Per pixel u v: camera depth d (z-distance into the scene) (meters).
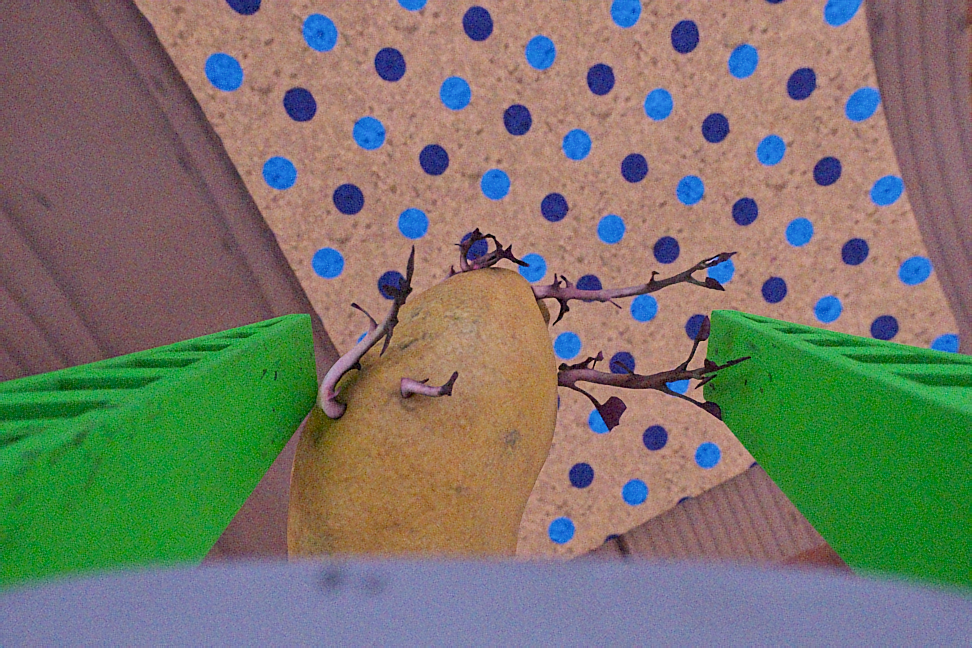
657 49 0.249
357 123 0.236
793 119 0.262
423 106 0.238
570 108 0.247
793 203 0.267
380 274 0.245
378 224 0.242
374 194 0.240
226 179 0.235
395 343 0.104
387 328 0.092
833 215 0.271
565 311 0.133
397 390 0.096
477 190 0.246
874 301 0.280
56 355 0.236
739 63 0.255
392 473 0.092
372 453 0.093
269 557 0.259
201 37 0.224
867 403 0.066
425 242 0.246
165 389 0.065
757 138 0.261
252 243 0.240
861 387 0.067
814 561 1.189
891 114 0.273
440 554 0.093
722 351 0.105
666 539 0.287
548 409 0.110
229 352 0.081
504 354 0.104
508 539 0.105
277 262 0.242
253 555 0.258
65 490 0.052
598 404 0.118
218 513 0.077
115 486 0.058
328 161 0.236
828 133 0.265
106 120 0.228
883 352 0.077
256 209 0.238
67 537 0.053
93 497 0.055
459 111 0.241
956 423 0.056
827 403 0.073
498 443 0.098
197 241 0.237
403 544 0.092
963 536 0.057
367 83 0.234
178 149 0.232
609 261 0.259
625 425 0.271
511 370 0.103
